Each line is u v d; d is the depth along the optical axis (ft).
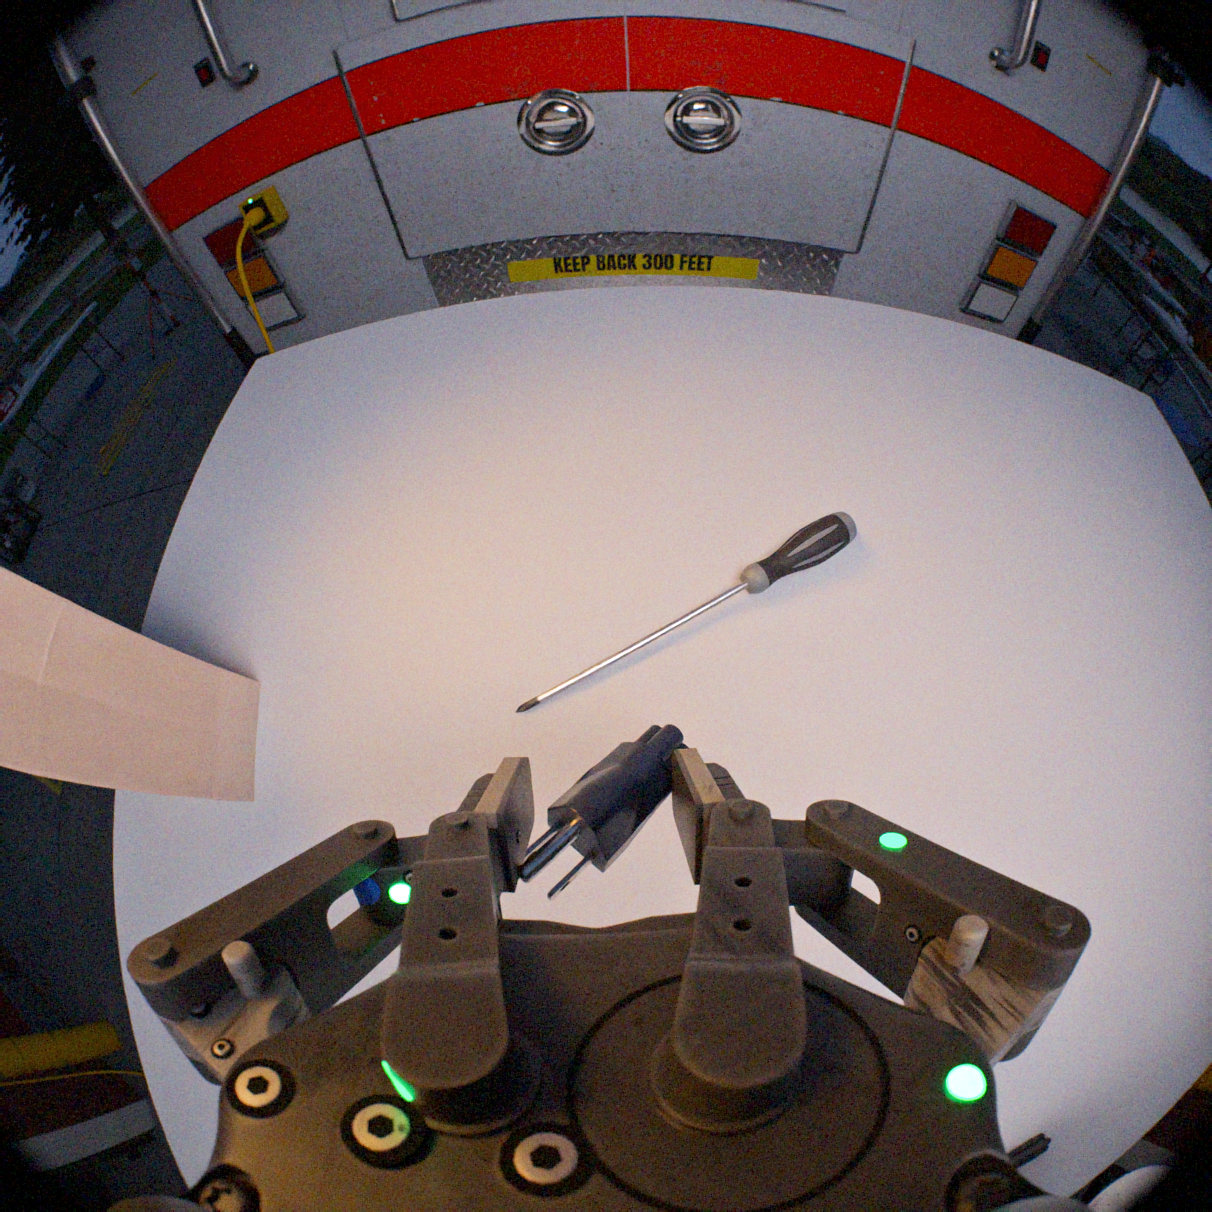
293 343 3.468
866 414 1.379
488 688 1.113
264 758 1.068
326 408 1.560
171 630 1.244
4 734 0.338
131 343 9.090
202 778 0.853
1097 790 0.847
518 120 1.860
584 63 1.490
